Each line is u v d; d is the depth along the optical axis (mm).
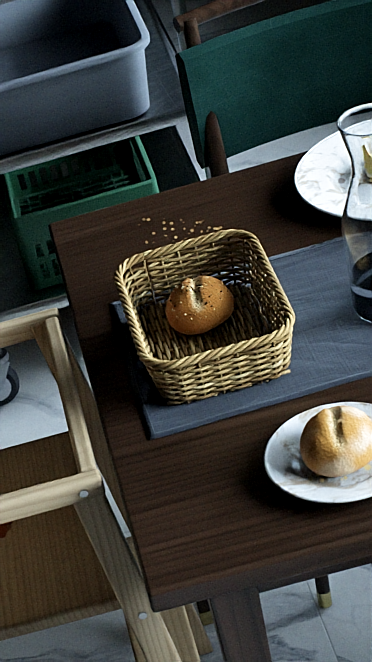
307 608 2610
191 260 2031
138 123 2983
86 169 3610
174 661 1955
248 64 2540
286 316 1843
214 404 1862
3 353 3210
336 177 2178
